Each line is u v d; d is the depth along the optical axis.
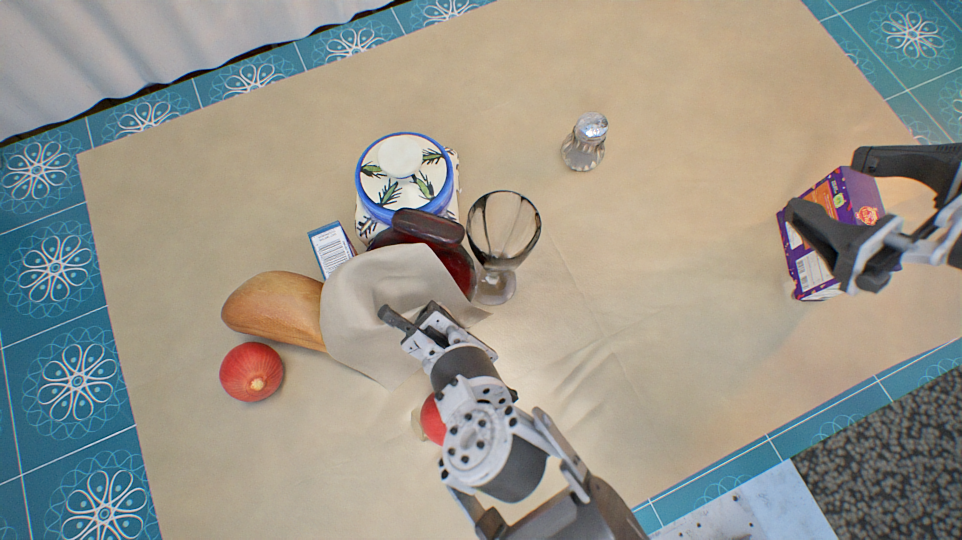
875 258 0.329
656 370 0.625
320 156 0.724
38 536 0.568
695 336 0.639
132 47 0.698
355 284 0.511
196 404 0.614
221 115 0.748
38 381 0.624
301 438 0.601
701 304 0.652
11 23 0.609
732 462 0.591
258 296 0.551
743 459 0.592
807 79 0.765
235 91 0.763
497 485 0.329
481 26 0.800
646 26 0.799
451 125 0.740
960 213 0.327
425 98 0.756
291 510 0.575
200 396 0.616
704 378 0.622
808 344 0.635
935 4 0.816
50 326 0.647
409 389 0.619
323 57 0.783
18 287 0.664
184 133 0.738
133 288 0.662
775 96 0.755
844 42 0.790
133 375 0.625
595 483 0.334
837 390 0.617
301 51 0.787
